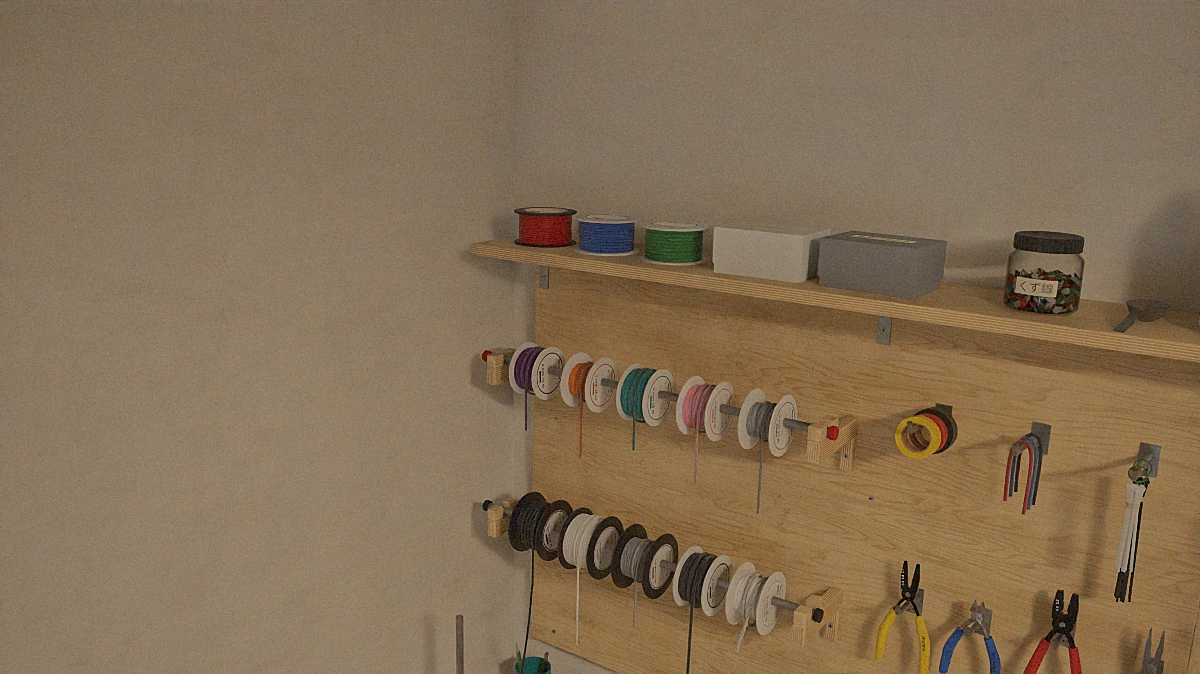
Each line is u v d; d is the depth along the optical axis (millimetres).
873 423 1369
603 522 1532
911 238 1250
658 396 1434
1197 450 1147
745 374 1471
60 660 1166
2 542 1090
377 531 1559
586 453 1674
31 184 1056
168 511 1252
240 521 1344
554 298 1653
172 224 1195
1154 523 1188
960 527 1325
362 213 1433
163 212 1183
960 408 1296
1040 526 1265
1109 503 1213
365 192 1432
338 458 1469
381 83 1424
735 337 1469
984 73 1234
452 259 1601
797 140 1390
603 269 1394
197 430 1267
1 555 1091
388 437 1546
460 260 1617
